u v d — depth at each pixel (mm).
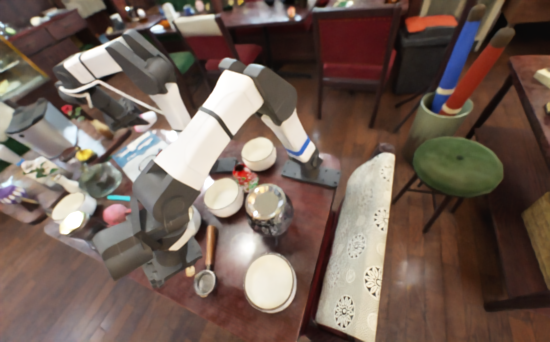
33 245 1609
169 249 337
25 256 1560
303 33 2174
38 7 2822
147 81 502
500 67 1804
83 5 3058
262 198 549
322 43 1356
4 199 879
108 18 3539
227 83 315
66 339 1160
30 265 1503
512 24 1658
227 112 308
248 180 709
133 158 954
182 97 2562
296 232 609
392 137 1572
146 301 1200
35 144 1009
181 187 292
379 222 414
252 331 487
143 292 1234
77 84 569
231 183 703
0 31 2575
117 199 817
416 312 947
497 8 1738
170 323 1109
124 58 463
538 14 1552
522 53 1858
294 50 2362
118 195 840
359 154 1536
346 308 362
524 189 1010
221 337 1030
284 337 470
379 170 490
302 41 2257
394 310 966
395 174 1382
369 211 442
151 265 382
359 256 400
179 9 2876
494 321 882
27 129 948
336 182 671
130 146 1015
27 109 1071
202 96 2484
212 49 1786
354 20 1157
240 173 680
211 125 298
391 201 1259
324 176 693
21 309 1316
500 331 861
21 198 866
